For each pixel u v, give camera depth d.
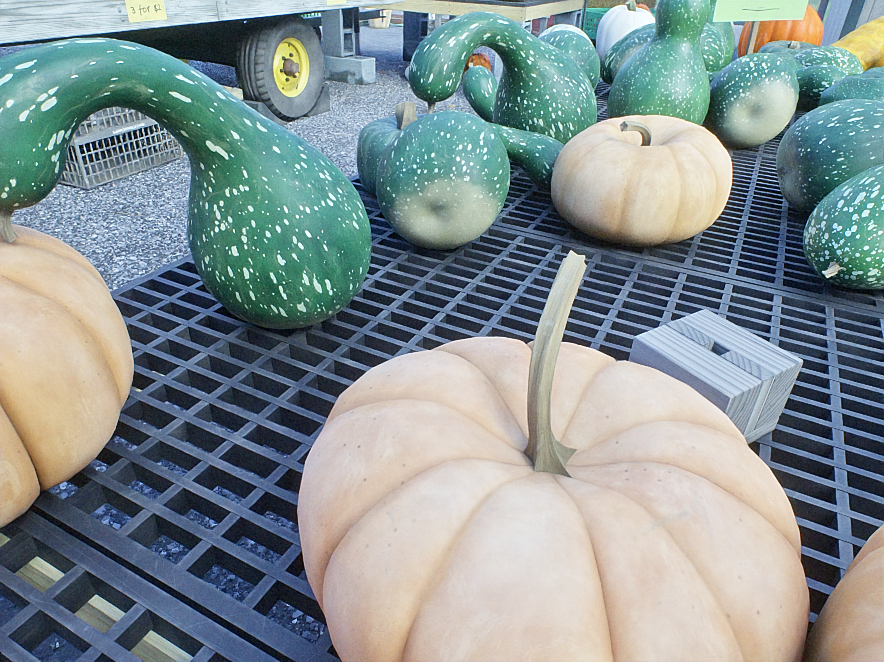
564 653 0.215
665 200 0.713
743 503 0.271
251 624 0.340
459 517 0.244
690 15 1.083
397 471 0.265
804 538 0.417
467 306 0.650
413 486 0.257
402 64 6.138
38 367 0.344
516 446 0.307
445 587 0.230
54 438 0.357
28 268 0.375
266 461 0.453
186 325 0.598
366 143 0.868
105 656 0.325
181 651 0.350
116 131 2.887
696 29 1.102
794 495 0.436
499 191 0.700
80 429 0.370
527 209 0.901
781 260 0.776
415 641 0.229
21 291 0.358
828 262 0.659
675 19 1.093
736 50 7.965
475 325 0.625
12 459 0.335
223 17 3.020
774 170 1.110
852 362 0.592
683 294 0.691
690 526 0.249
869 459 0.473
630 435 0.299
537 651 0.216
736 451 0.300
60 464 0.368
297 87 4.018
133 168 3.036
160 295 0.646
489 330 0.611
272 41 3.637
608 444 0.301
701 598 0.233
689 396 0.330
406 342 0.611
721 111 1.160
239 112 0.462
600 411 0.314
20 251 0.384
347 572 0.249
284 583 0.362
